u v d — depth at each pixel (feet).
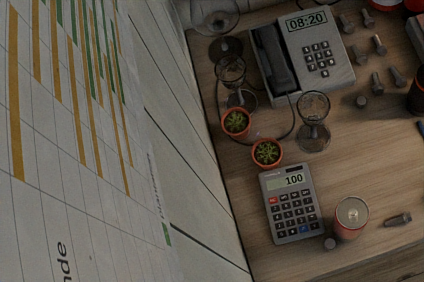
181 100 2.187
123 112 0.990
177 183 1.480
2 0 0.501
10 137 0.455
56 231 0.505
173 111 1.845
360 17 3.489
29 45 0.563
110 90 0.930
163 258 0.951
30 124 0.515
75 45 0.767
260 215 2.942
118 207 0.769
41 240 0.461
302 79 3.159
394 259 5.755
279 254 2.859
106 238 0.665
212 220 1.998
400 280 5.663
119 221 0.750
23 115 0.501
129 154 0.943
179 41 2.869
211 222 1.950
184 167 1.712
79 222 0.583
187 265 1.237
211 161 2.715
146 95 1.393
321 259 2.855
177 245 1.201
